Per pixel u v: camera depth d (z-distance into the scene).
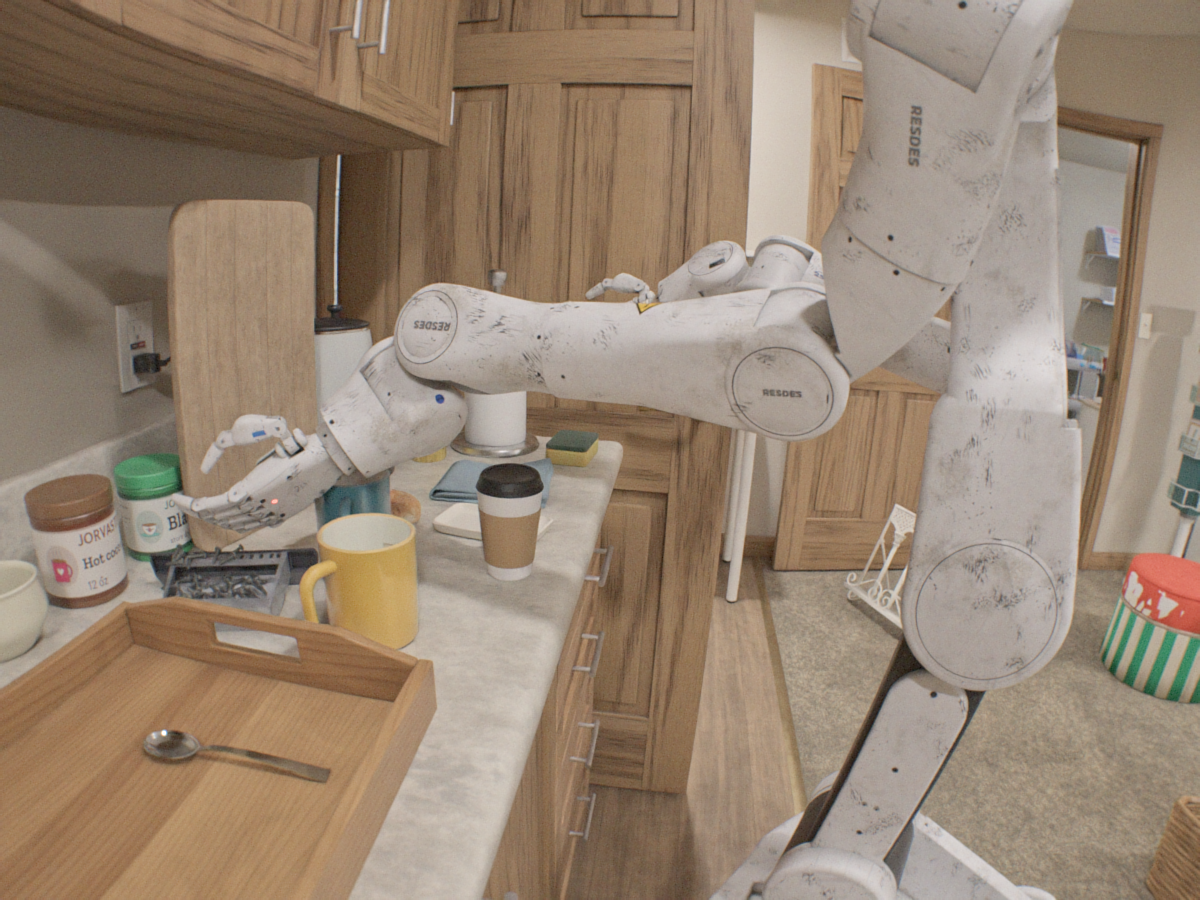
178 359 0.612
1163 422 2.576
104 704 0.403
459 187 1.255
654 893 1.253
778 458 2.849
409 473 0.993
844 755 1.694
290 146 0.950
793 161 2.521
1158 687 1.782
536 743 0.740
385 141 0.973
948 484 0.505
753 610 2.497
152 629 0.477
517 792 0.641
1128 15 2.029
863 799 0.632
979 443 0.486
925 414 2.648
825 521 2.759
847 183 0.391
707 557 1.377
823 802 0.761
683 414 0.522
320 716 0.442
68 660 0.403
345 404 0.600
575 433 1.125
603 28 1.142
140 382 0.789
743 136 1.155
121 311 0.735
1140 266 2.399
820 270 0.745
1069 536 0.458
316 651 0.463
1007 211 0.462
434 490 0.913
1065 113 2.278
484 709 0.484
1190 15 2.012
